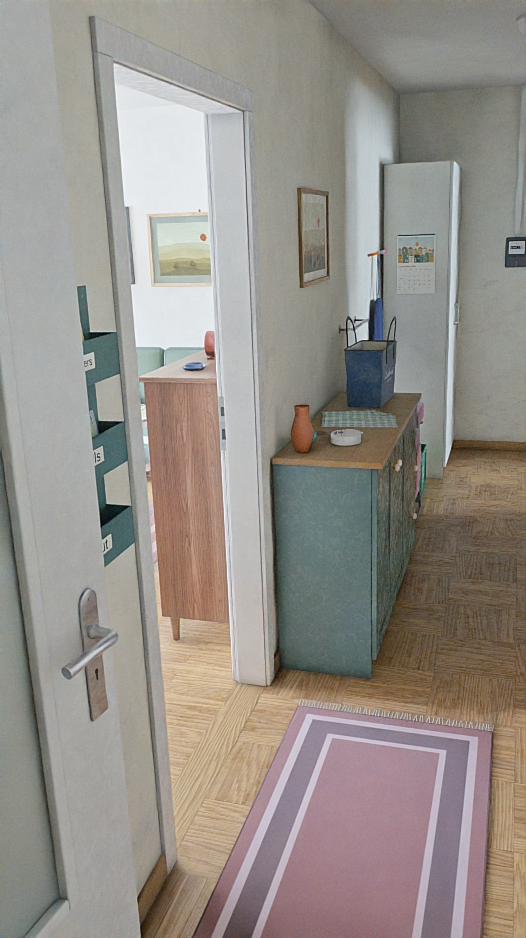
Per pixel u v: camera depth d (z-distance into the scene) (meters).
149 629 1.998
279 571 3.091
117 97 5.312
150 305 6.187
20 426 1.118
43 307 1.145
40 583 1.191
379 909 2.058
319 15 3.379
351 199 4.201
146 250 6.073
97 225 1.688
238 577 2.988
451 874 2.160
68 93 1.557
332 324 3.909
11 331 1.092
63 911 1.308
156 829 2.142
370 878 2.157
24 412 1.129
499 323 5.863
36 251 1.122
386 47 4.105
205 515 3.217
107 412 1.769
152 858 2.126
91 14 1.624
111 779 1.409
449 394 5.494
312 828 2.343
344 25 3.618
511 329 5.851
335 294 3.941
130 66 1.785
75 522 1.254
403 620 3.557
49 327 1.160
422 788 2.491
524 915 2.031
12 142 1.063
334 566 3.019
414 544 4.390
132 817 1.994
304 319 3.385
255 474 2.853
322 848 2.267
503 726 2.789
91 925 1.392
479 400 6.057
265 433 2.867
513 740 2.712
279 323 3.028
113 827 1.428
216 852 2.274
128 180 5.962
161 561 3.335
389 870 2.181
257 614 3.009
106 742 1.385
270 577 3.019
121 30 1.713
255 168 2.617
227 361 2.764
